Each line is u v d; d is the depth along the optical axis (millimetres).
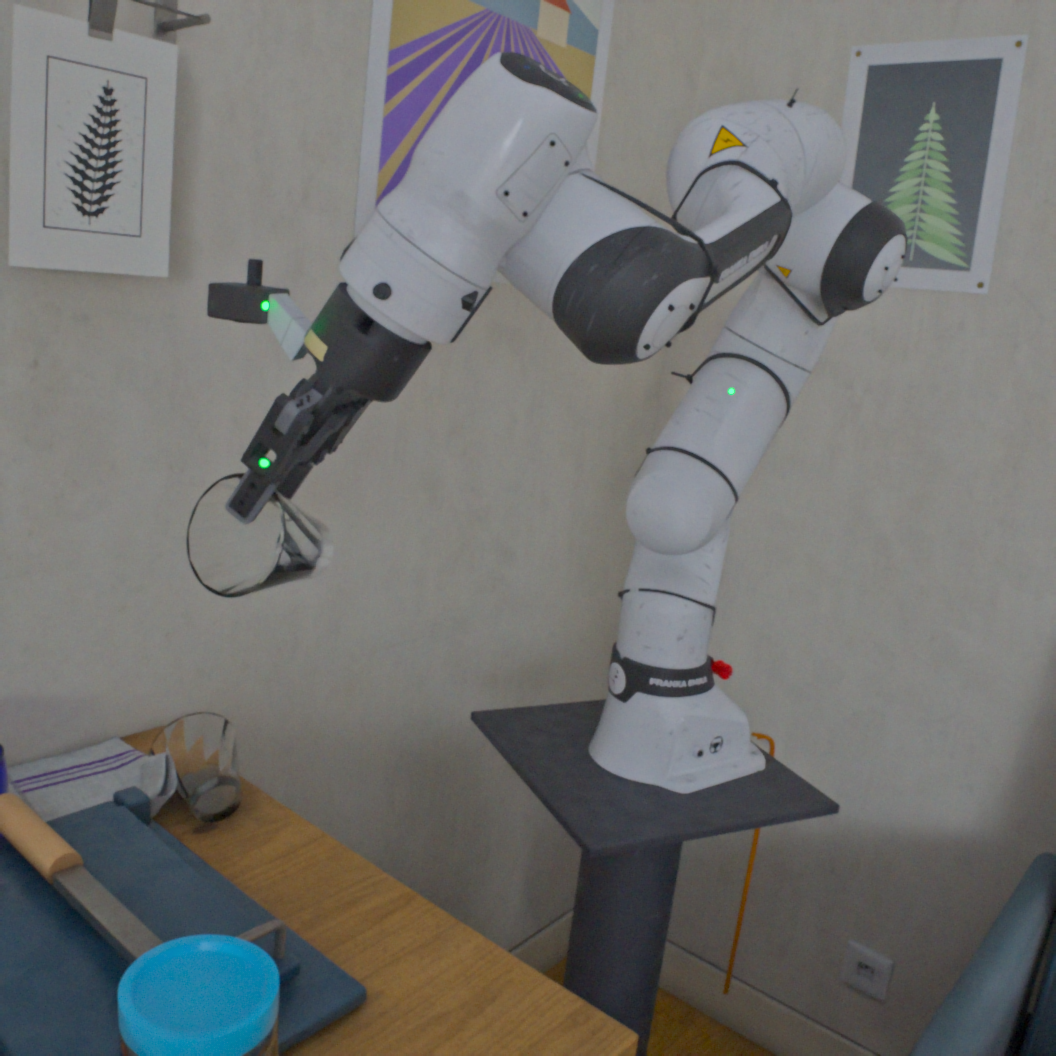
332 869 868
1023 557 1393
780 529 1637
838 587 1582
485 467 1440
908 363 1469
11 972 631
